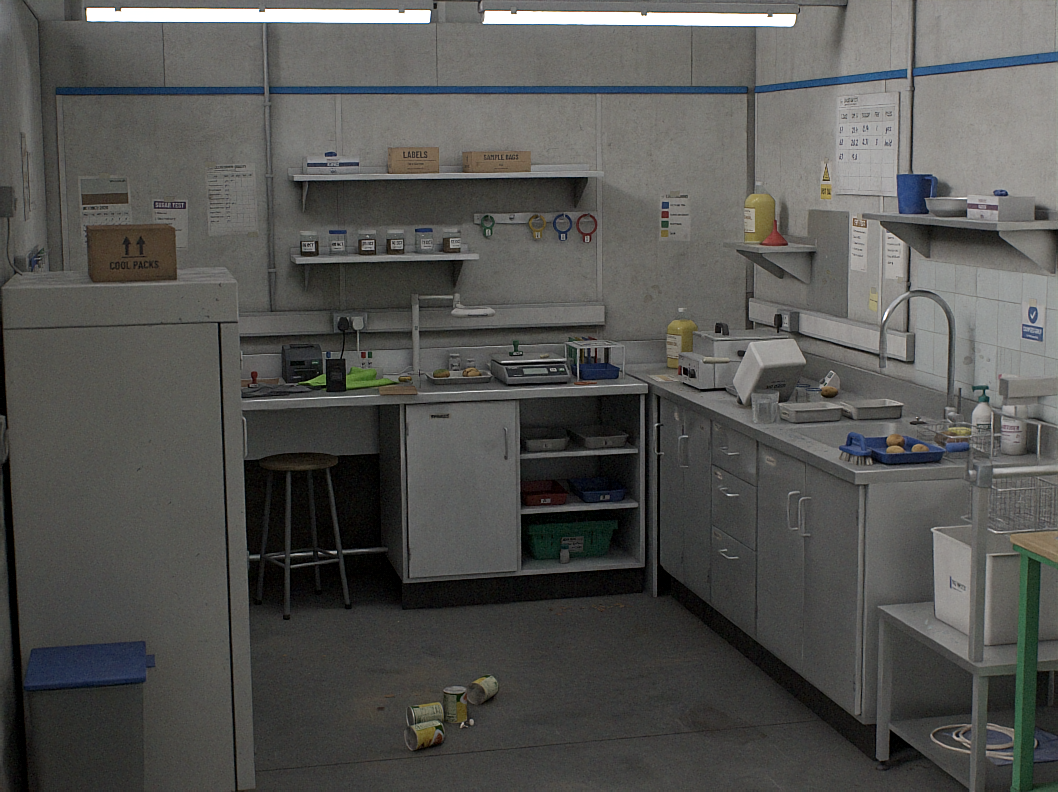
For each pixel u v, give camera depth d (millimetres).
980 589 4352
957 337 5713
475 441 6728
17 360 4309
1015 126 5277
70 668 4162
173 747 4536
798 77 7008
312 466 6653
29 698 4068
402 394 6588
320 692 5763
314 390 6736
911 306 6052
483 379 6894
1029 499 5054
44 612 4409
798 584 5444
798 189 7046
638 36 7350
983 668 4346
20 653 4411
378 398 6589
